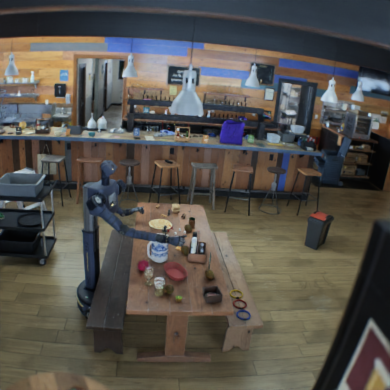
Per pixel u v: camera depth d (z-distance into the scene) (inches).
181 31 214.60
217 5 69.99
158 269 121.64
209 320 142.73
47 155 230.41
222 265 149.41
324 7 71.45
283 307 153.66
